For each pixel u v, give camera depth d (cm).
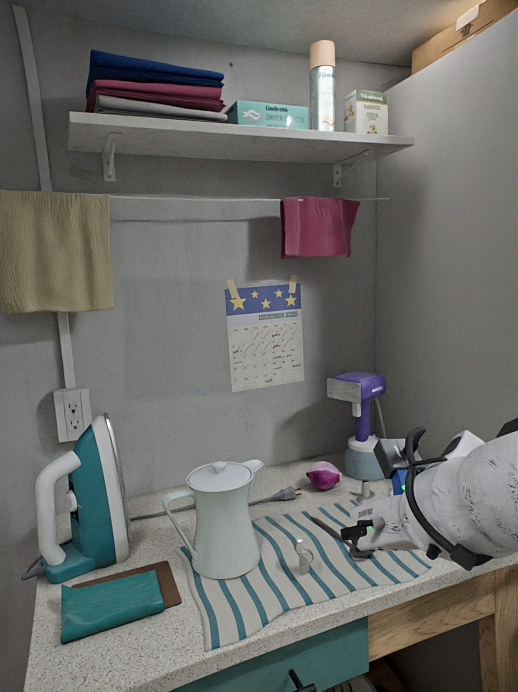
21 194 90.2
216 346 117.9
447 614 87.8
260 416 125.4
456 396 109.9
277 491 113.5
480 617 91.2
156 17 98.1
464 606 89.2
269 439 127.4
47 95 96.8
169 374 114.3
